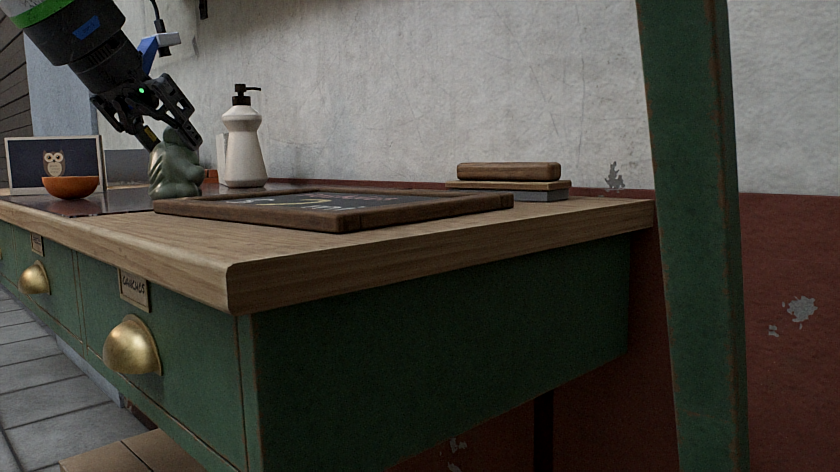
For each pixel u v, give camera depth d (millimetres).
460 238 437
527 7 731
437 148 873
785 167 545
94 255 508
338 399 407
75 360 2718
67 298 720
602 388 709
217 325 396
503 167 668
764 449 580
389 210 455
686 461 359
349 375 412
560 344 585
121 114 762
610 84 663
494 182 664
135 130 797
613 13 650
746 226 570
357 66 987
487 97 794
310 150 1118
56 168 976
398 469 1023
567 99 706
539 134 740
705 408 336
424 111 884
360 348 416
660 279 641
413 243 406
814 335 537
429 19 855
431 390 468
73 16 639
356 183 1016
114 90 738
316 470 400
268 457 374
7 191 1178
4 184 4438
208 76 1400
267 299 335
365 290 415
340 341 404
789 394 558
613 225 583
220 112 1375
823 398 537
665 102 288
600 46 666
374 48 951
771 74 544
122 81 704
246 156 1011
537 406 784
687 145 288
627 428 690
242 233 441
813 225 528
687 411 345
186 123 761
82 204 740
